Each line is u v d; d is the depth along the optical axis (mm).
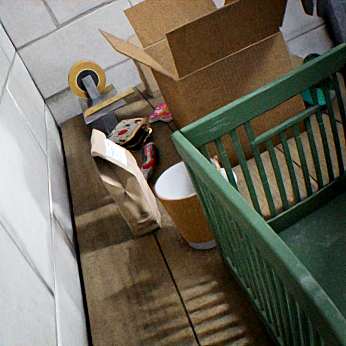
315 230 532
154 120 1118
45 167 965
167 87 856
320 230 526
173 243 693
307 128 513
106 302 658
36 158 917
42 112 1326
